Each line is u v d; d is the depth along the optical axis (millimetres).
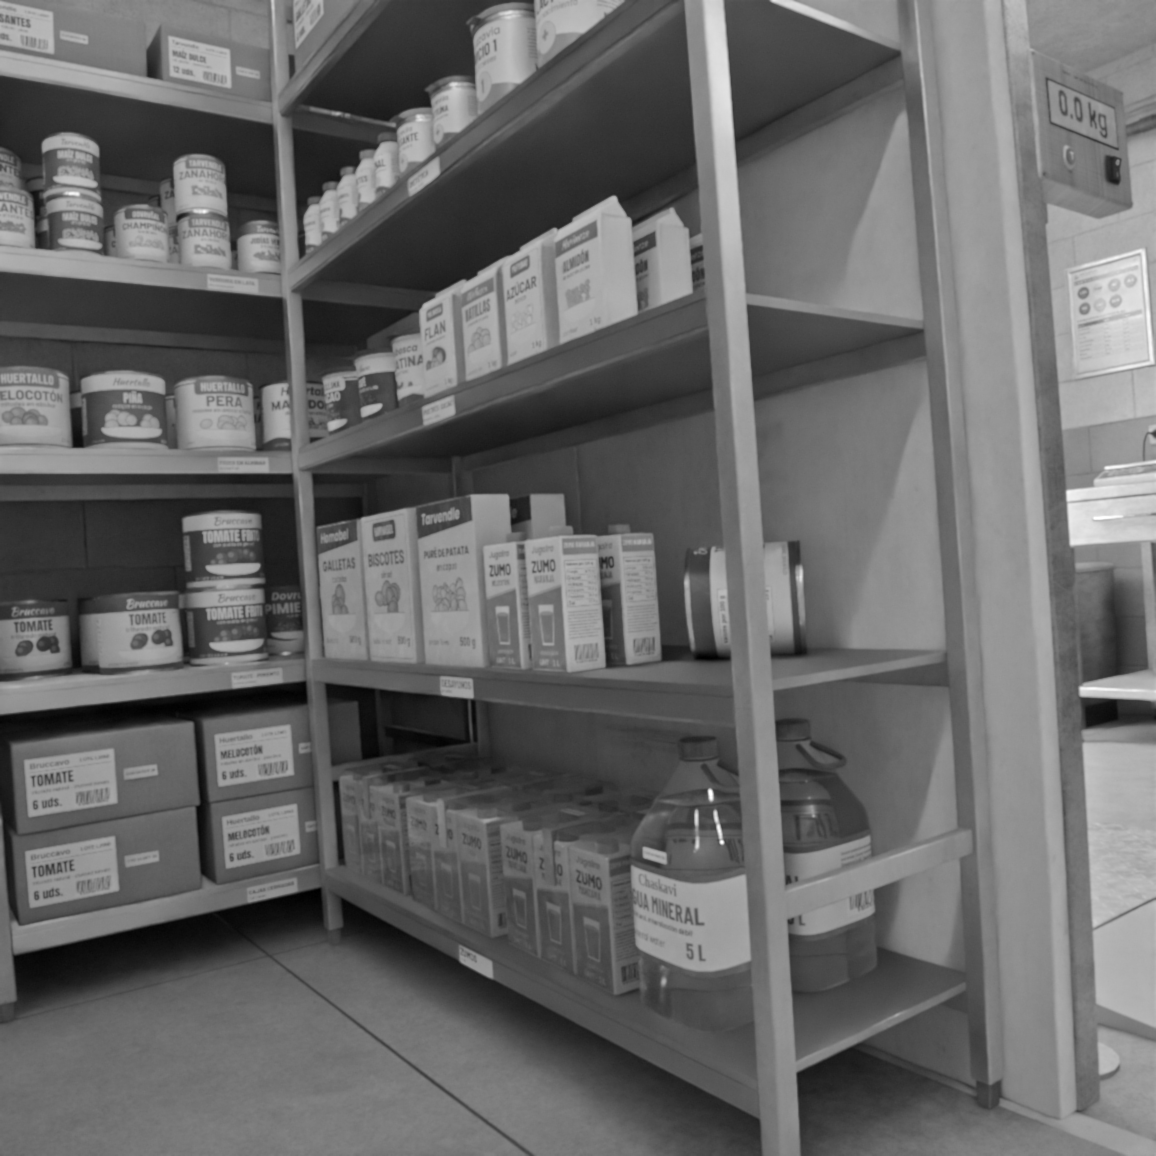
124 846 1896
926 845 1231
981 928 1281
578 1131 1312
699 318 1103
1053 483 1273
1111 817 2643
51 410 1882
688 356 1387
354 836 2024
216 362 2531
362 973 1920
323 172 2457
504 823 1615
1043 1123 1244
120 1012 1791
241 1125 1375
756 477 1082
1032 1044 1272
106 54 1949
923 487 1366
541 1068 1494
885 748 1439
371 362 1870
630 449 1864
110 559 2372
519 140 1514
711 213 1078
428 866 1761
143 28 1990
